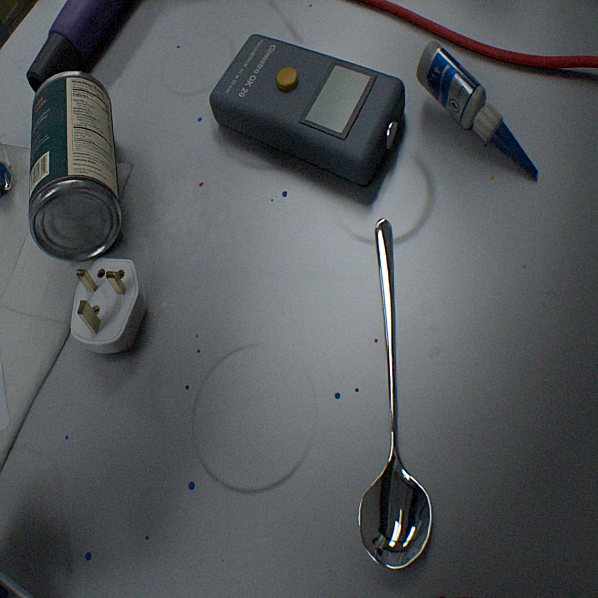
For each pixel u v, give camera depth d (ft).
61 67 1.695
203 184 1.339
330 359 0.988
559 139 1.009
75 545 0.971
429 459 0.818
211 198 1.306
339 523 0.824
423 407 0.868
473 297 0.930
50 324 1.284
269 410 0.982
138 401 1.095
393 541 0.761
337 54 1.398
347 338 0.996
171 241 1.284
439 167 1.104
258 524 0.876
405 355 0.931
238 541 0.873
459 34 1.241
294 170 1.256
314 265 1.107
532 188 0.984
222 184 1.316
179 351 1.122
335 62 1.263
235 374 1.048
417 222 1.060
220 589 0.838
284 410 0.971
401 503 0.793
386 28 1.379
